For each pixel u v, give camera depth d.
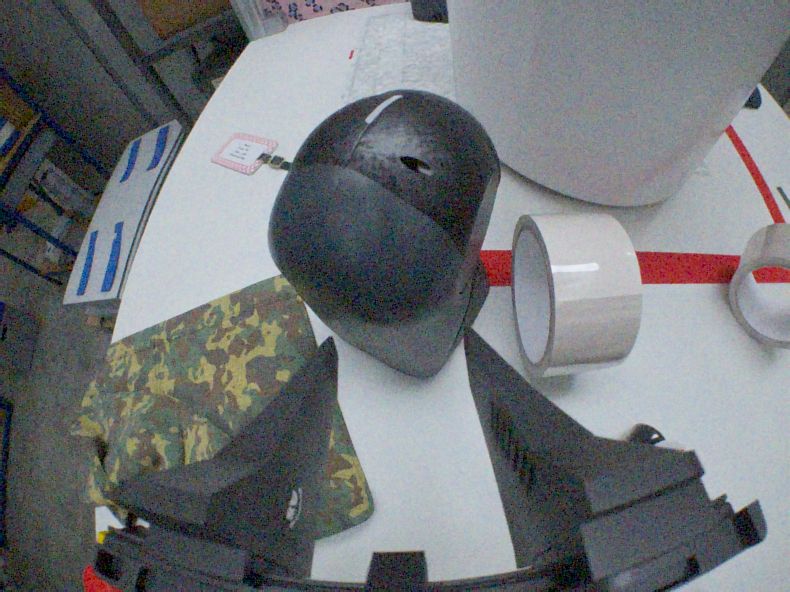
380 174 0.108
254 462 0.067
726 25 0.071
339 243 0.114
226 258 0.288
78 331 1.369
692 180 0.246
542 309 0.217
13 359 1.226
